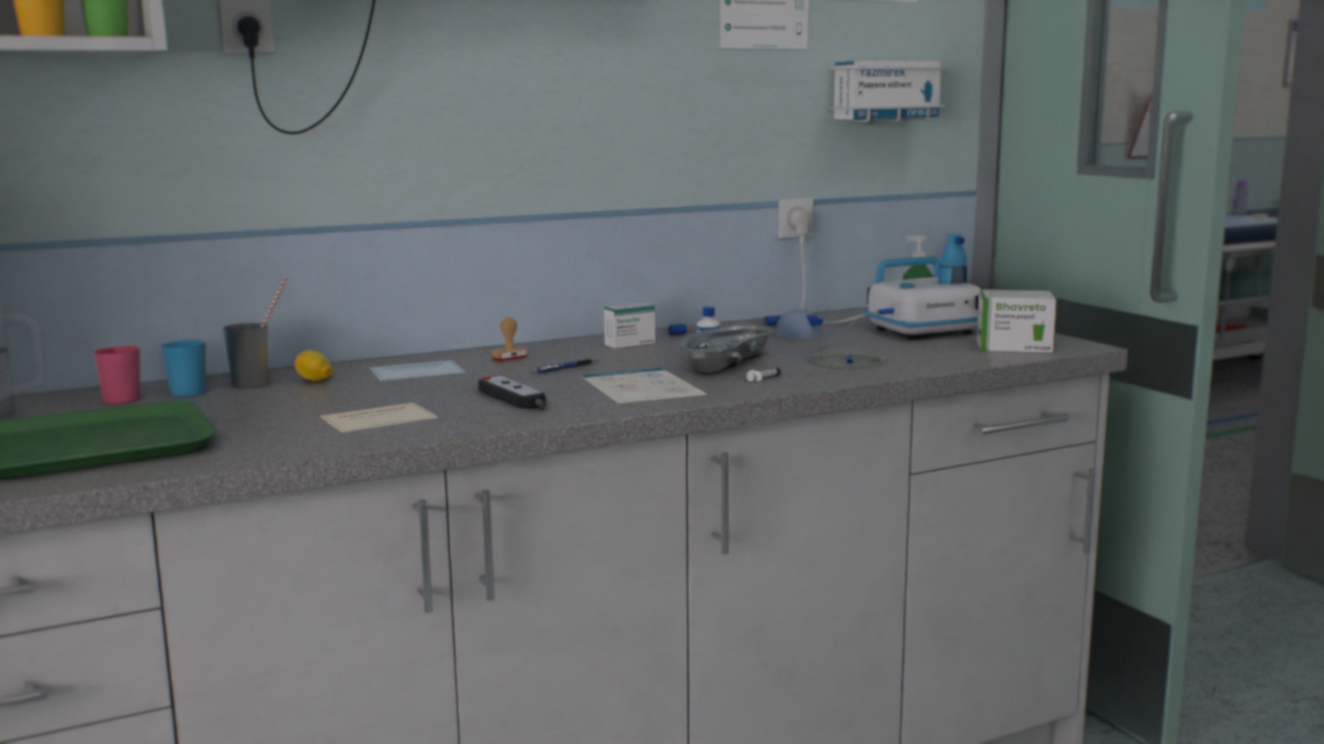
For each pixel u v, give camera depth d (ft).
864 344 7.748
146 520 5.261
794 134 8.540
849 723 7.277
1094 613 8.989
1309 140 11.303
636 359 7.378
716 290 8.502
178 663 5.440
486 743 6.211
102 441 5.690
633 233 8.134
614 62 7.842
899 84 8.528
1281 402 11.857
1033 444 7.506
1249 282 21.321
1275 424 11.942
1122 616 8.747
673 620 6.574
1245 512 13.460
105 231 6.711
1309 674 9.743
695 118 8.175
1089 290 8.701
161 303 6.910
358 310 7.415
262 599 5.553
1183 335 8.010
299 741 5.763
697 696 6.743
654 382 6.760
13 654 5.126
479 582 6.020
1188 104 7.787
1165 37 7.890
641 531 6.377
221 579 5.453
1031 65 8.970
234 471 5.261
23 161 6.470
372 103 7.216
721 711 6.836
